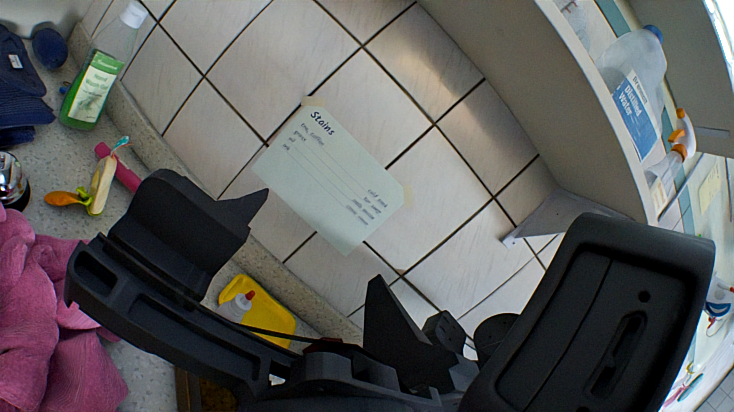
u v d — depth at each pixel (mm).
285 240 437
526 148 409
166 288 54
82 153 266
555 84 240
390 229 437
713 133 317
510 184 423
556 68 220
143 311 50
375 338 144
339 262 449
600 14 348
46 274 126
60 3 232
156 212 53
